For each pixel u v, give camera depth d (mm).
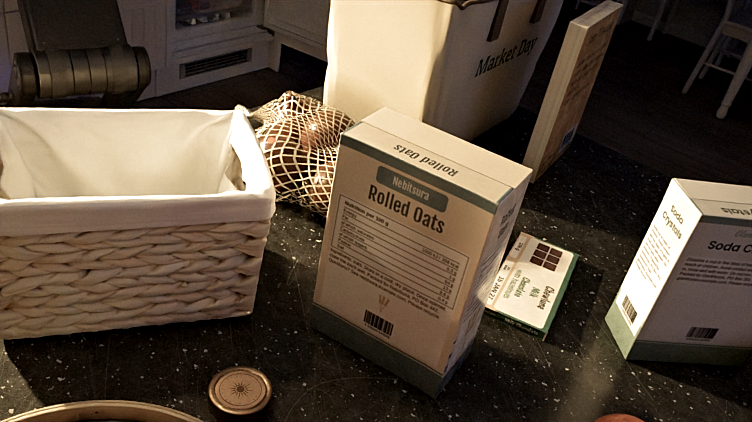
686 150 3390
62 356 584
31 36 1593
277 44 3240
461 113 942
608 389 664
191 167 693
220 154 683
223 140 679
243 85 3131
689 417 652
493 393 634
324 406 588
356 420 582
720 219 607
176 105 2871
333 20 886
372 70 887
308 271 729
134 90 1770
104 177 661
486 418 608
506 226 552
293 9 2994
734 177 3234
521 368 666
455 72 853
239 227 583
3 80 2294
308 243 769
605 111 3617
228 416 550
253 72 3262
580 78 931
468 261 534
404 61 850
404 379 626
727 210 616
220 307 631
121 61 1662
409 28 826
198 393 577
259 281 703
